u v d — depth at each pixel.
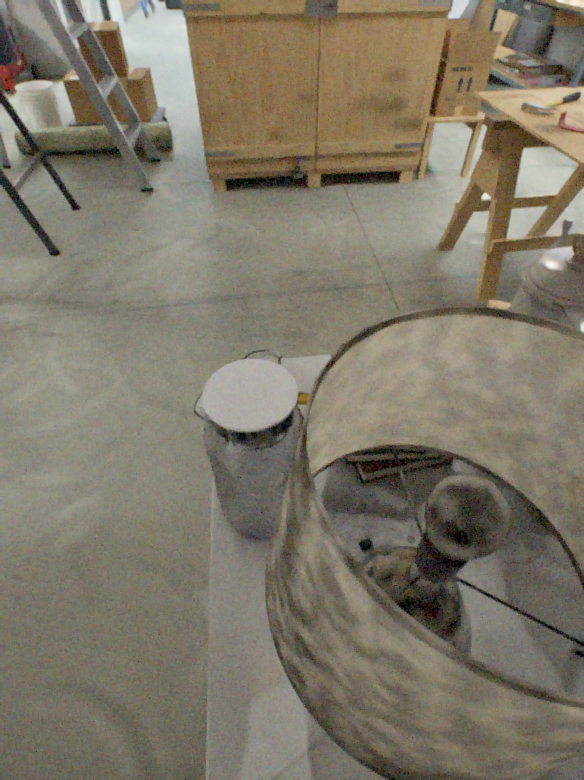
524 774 0.214
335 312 2.117
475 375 0.322
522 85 4.024
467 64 2.700
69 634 1.169
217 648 0.506
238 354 1.916
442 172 3.269
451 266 2.393
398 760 0.237
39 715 1.051
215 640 0.512
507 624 0.523
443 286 2.264
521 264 2.405
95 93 2.616
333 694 0.239
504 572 0.564
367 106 2.727
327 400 0.288
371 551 0.440
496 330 0.281
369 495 0.639
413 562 0.338
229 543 0.591
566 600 0.541
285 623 0.274
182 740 1.018
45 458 1.550
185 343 1.966
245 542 0.592
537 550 0.583
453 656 0.143
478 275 2.332
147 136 3.271
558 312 0.510
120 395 1.753
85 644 1.153
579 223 2.723
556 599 0.542
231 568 0.568
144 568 1.287
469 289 2.245
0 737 1.023
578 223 2.723
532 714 0.148
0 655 1.137
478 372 0.319
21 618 1.196
